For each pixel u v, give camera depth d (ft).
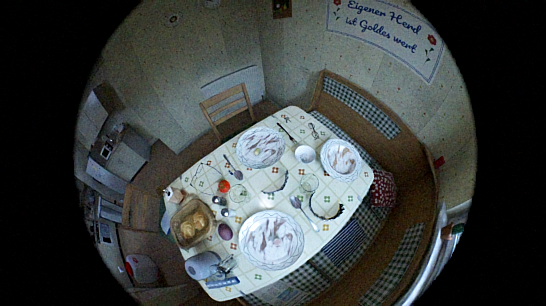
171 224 1.062
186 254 0.990
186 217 1.301
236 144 2.015
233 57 3.728
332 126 3.410
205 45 2.567
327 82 2.844
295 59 3.254
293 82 4.173
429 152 0.949
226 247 1.148
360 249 1.554
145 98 2.159
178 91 3.191
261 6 1.957
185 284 1.449
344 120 3.238
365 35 1.057
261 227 1.292
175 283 1.413
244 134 2.036
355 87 2.196
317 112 3.766
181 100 3.556
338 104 3.079
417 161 1.410
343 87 2.509
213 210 1.426
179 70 2.621
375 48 1.119
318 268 1.619
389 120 1.834
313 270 1.488
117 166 2.465
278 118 2.302
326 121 3.528
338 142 1.793
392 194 1.828
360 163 1.560
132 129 3.607
